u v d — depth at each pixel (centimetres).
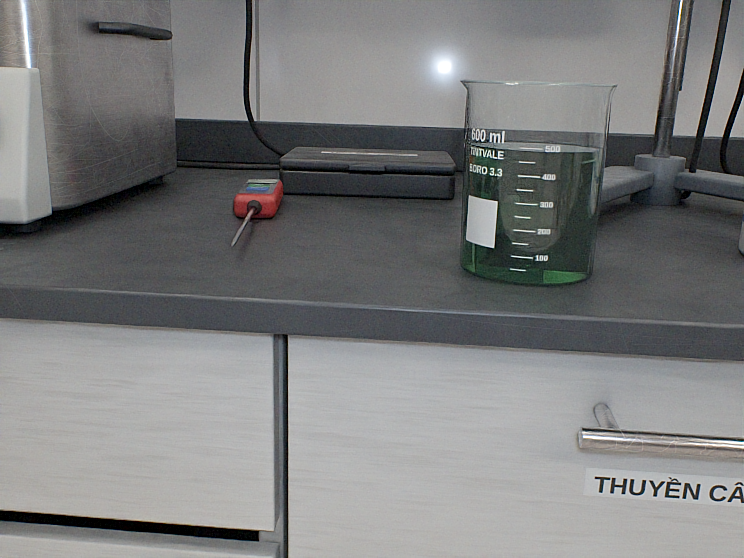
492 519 47.9
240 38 101.4
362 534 49.1
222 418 47.7
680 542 47.0
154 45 75.1
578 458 46.1
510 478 47.0
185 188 80.7
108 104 65.2
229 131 103.0
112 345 47.1
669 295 45.1
